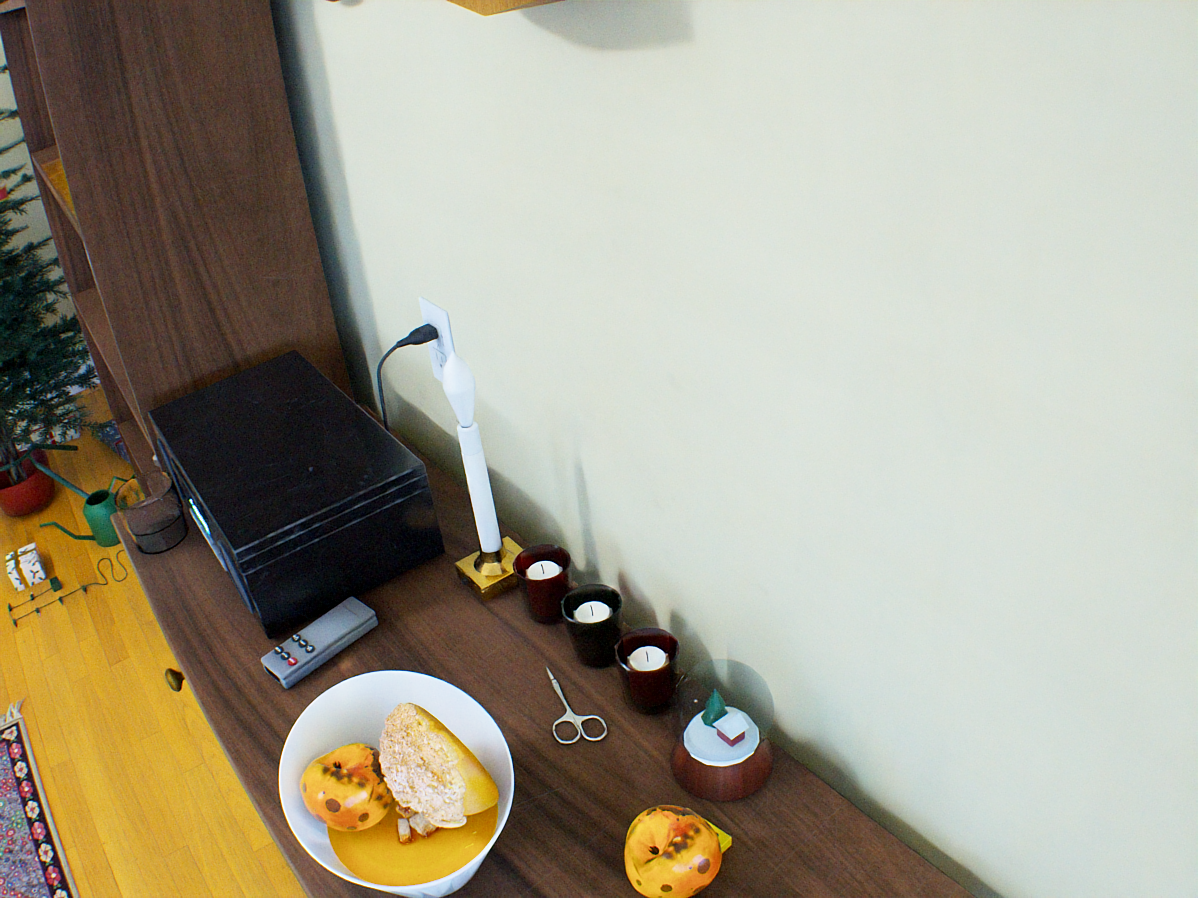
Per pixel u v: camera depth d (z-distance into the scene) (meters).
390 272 1.255
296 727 0.789
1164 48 0.374
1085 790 0.607
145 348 1.248
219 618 1.067
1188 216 0.404
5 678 2.087
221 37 1.131
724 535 0.863
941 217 0.533
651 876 0.700
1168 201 0.410
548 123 0.818
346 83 1.133
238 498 1.035
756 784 0.816
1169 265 0.424
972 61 0.468
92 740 1.915
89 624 2.248
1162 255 0.425
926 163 0.525
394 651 1.006
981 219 0.511
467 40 0.866
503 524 1.175
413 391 1.363
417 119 1.016
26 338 2.238
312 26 1.153
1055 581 0.569
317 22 1.134
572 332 0.934
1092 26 0.400
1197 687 0.499
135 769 1.845
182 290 1.249
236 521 0.999
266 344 1.364
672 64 0.661
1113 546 0.521
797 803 0.803
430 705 0.833
